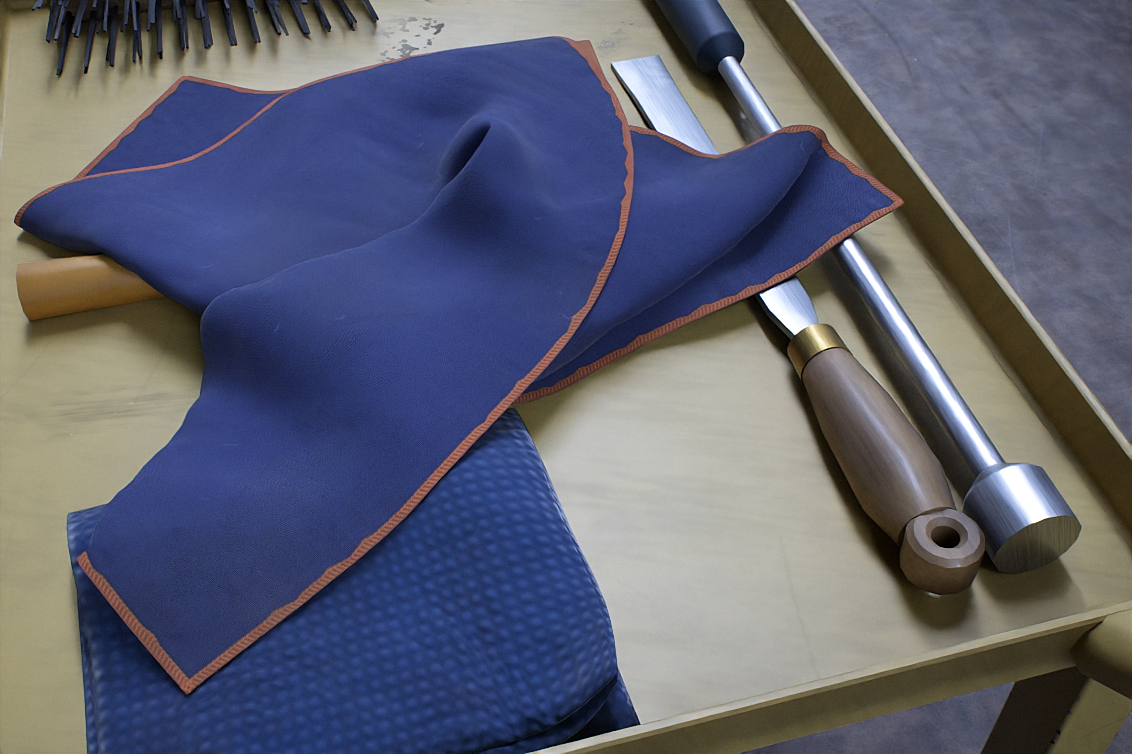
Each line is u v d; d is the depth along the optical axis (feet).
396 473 1.349
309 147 1.772
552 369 1.499
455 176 1.676
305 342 1.426
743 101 1.860
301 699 1.227
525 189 1.569
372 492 1.342
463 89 1.856
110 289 1.606
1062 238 5.719
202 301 1.519
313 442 1.394
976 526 1.287
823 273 1.671
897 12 7.096
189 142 1.892
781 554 1.358
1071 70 6.662
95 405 1.527
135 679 1.244
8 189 1.827
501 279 1.530
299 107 1.846
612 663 1.182
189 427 1.428
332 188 1.703
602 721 1.220
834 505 1.403
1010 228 5.774
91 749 1.211
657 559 1.356
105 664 1.252
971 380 1.531
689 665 1.266
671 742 1.148
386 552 1.324
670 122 1.882
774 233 1.663
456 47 2.072
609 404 1.514
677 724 1.132
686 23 1.986
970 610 1.305
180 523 1.301
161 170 1.813
